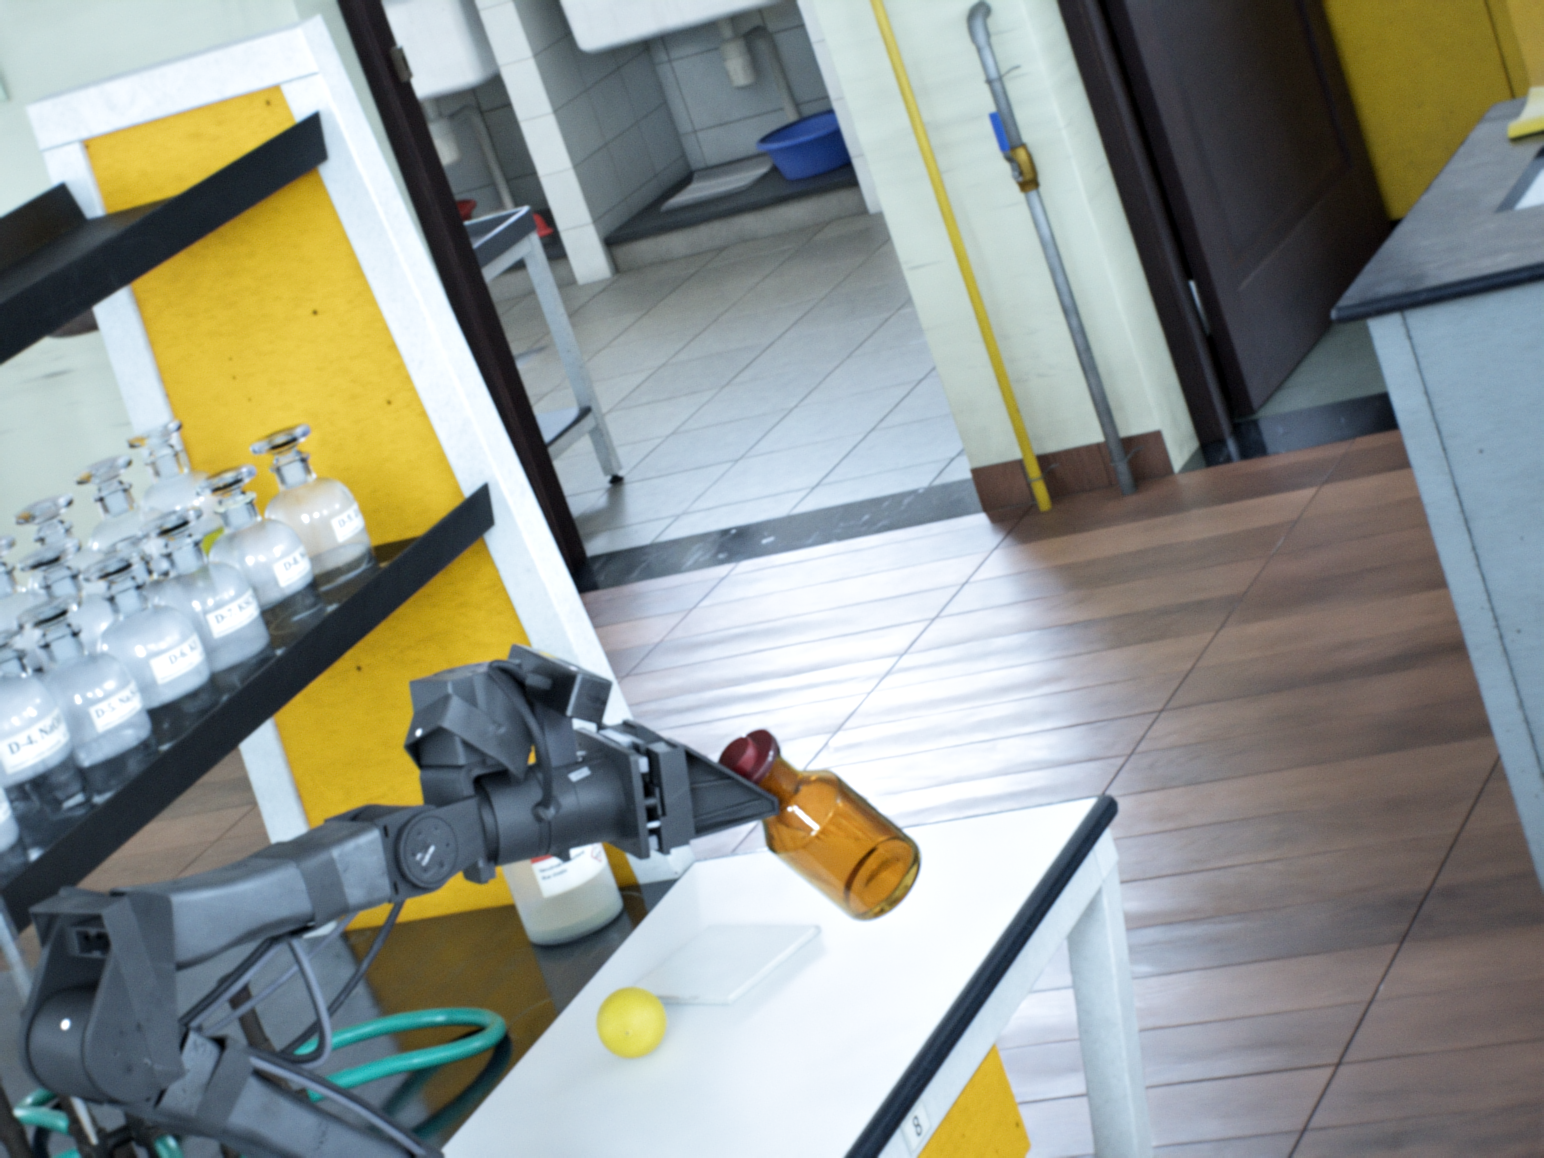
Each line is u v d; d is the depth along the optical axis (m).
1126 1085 3.283
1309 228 7.427
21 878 2.680
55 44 7.440
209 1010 2.489
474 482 3.296
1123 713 5.849
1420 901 4.860
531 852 2.603
